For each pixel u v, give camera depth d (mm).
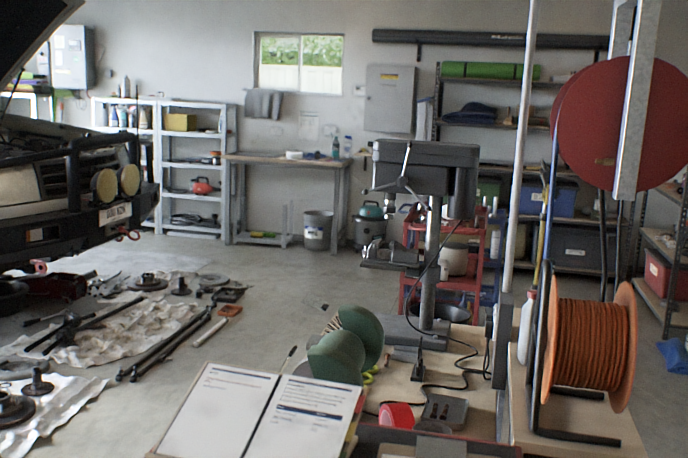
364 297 5296
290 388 1238
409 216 4051
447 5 6286
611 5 5986
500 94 6339
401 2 6370
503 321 1903
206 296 5148
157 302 4964
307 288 5458
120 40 7057
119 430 3173
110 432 3152
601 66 1506
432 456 1221
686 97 1481
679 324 4637
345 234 6880
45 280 4837
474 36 6136
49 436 3094
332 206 6910
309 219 6585
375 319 1834
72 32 6933
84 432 3141
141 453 2990
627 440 1395
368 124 6505
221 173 7103
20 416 3181
